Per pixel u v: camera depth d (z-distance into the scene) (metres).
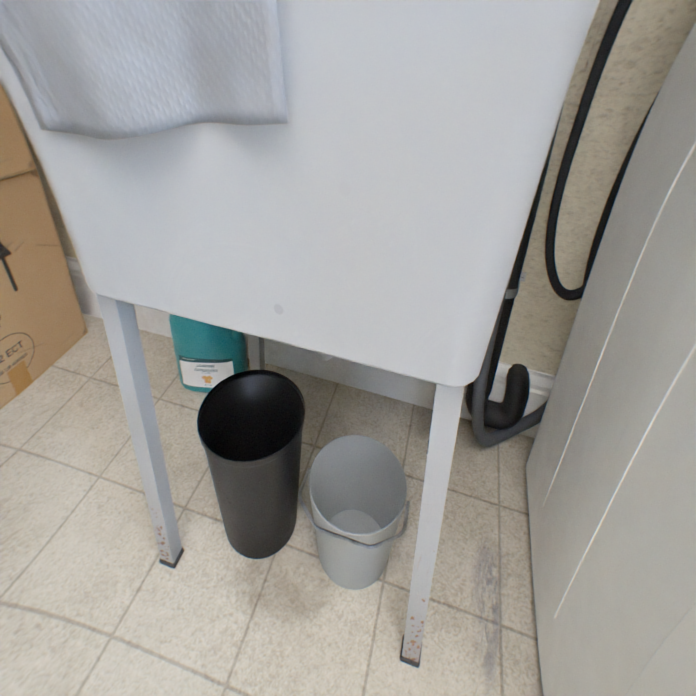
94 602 0.829
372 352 0.471
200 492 1.000
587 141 0.830
